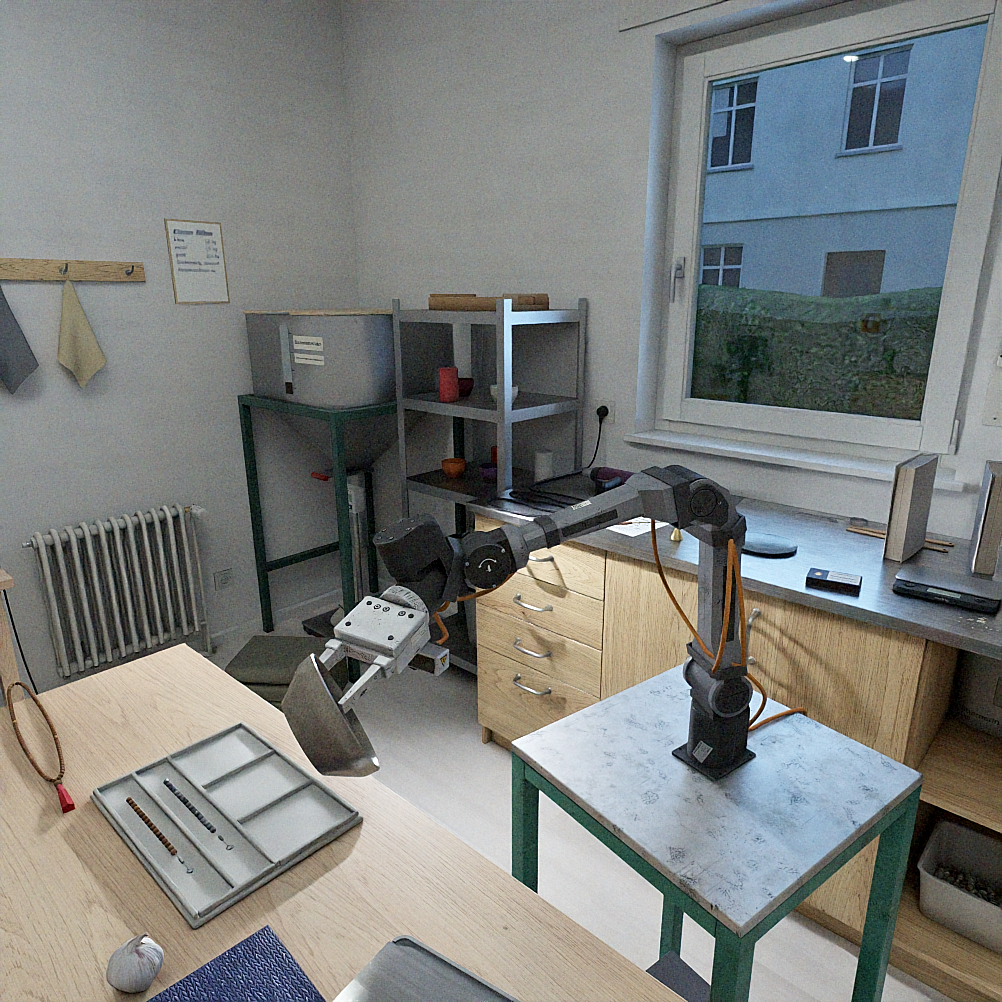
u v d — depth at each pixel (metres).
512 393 2.481
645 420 2.594
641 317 2.445
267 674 2.645
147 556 2.822
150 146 2.662
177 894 0.815
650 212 2.365
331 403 2.663
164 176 2.717
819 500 2.161
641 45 2.235
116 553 2.774
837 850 0.861
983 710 1.730
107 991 0.720
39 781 1.030
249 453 3.115
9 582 2.054
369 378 2.764
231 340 3.031
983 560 1.658
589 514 0.846
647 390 2.564
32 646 2.690
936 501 1.948
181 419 2.939
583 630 2.061
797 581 1.627
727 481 2.352
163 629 3.053
